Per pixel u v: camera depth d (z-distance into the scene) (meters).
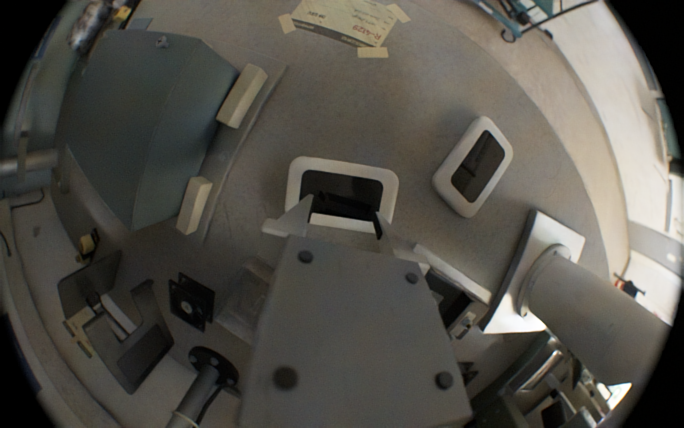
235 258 0.216
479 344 0.242
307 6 0.145
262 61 0.158
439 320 0.069
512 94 0.159
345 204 0.184
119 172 0.106
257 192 0.198
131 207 0.112
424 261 0.113
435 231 0.201
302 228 0.107
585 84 0.639
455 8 0.752
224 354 0.260
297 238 0.088
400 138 0.181
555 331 0.137
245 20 0.149
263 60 0.157
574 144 0.903
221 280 0.224
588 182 0.961
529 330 0.221
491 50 0.818
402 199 0.195
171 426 0.124
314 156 0.188
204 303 0.205
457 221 0.198
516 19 0.588
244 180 0.195
